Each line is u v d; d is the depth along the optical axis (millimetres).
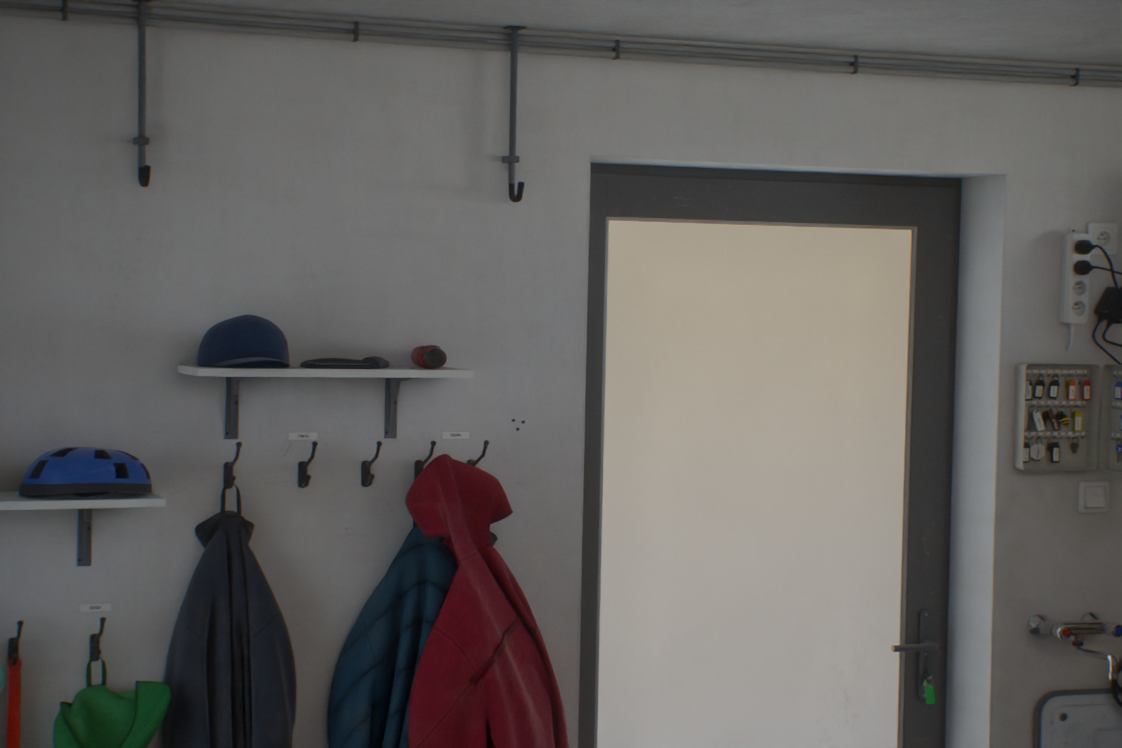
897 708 5291
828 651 5213
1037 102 5099
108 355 4337
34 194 4268
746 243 5072
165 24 4322
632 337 4979
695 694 5089
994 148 5064
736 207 5038
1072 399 5166
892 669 5280
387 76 4516
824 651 5209
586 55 4656
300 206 4464
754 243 5079
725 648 5111
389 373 4323
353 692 4466
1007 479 5129
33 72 4255
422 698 4405
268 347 4261
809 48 4871
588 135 4689
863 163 4940
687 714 5084
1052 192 5129
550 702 4605
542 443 4690
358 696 4455
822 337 5159
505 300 4640
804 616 5184
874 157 4950
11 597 4296
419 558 4519
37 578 4312
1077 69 5106
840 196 5136
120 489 4147
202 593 4363
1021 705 5178
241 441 4446
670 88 4754
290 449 4485
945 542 5309
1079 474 5202
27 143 4258
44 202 4276
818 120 4892
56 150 4279
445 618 4440
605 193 4916
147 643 4399
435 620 4458
